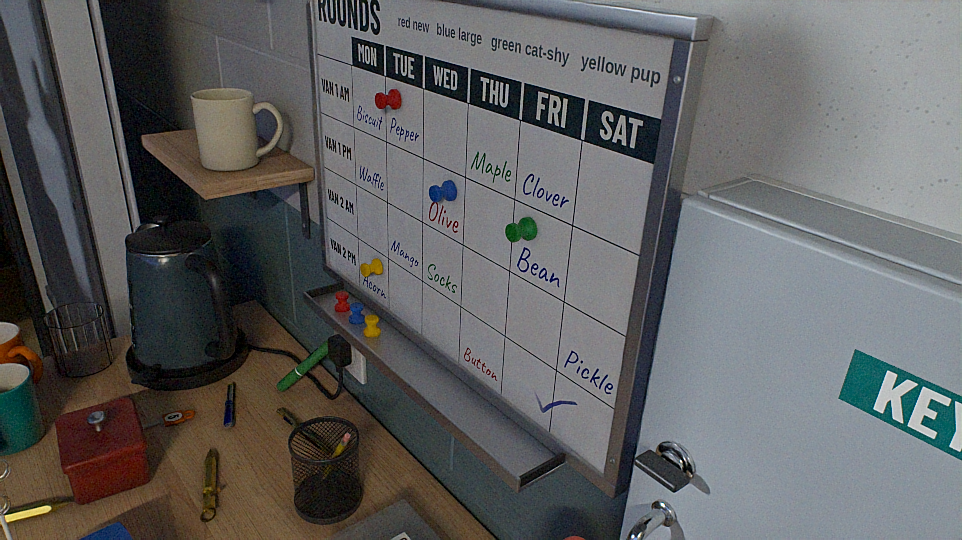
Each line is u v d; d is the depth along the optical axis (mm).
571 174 553
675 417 444
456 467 861
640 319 527
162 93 1472
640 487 486
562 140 551
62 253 1544
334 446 866
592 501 660
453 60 636
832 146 401
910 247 341
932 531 332
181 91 1362
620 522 635
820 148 407
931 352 312
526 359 661
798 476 383
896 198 381
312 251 1044
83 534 789
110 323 1252
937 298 305
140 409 995
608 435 596
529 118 575
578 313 587
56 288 1735
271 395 1038
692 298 410
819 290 347
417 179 735
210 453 903
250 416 992
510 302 659
